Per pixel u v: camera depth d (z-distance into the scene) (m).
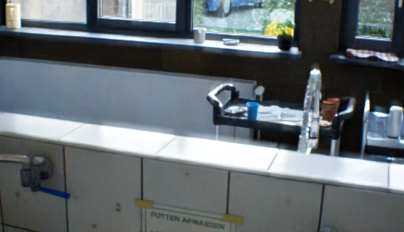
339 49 3.756
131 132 1.401
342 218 1.162
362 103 3.682
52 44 4.269
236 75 3.895
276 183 1.186
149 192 1.285
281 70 3.791
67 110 4.162
